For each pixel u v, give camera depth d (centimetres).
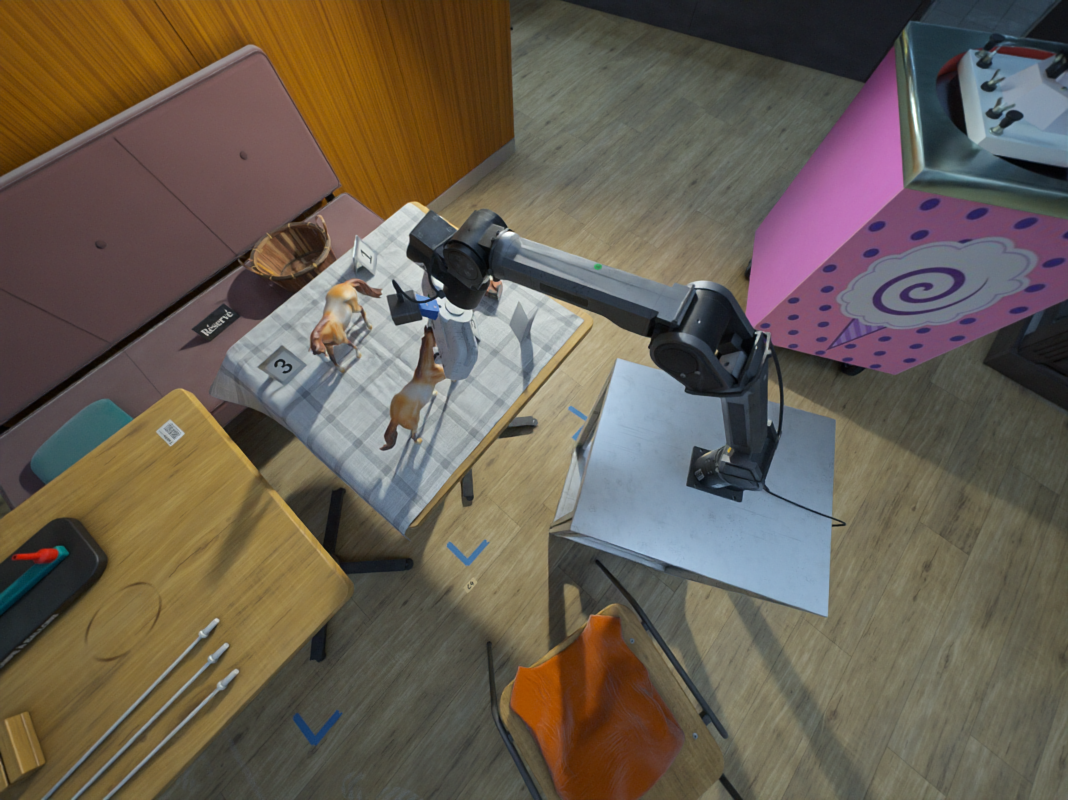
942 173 78.4
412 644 123.6
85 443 97.4
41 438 101.6
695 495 64.6
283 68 107.9
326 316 66.4
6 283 87.4
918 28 96.1
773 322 133.2
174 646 60.0
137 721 56.6
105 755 55.1
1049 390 149.1
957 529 134.9
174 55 90.7
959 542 133.4
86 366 117.0
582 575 130.5
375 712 117.2
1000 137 80.0
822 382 155.6
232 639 60.2
